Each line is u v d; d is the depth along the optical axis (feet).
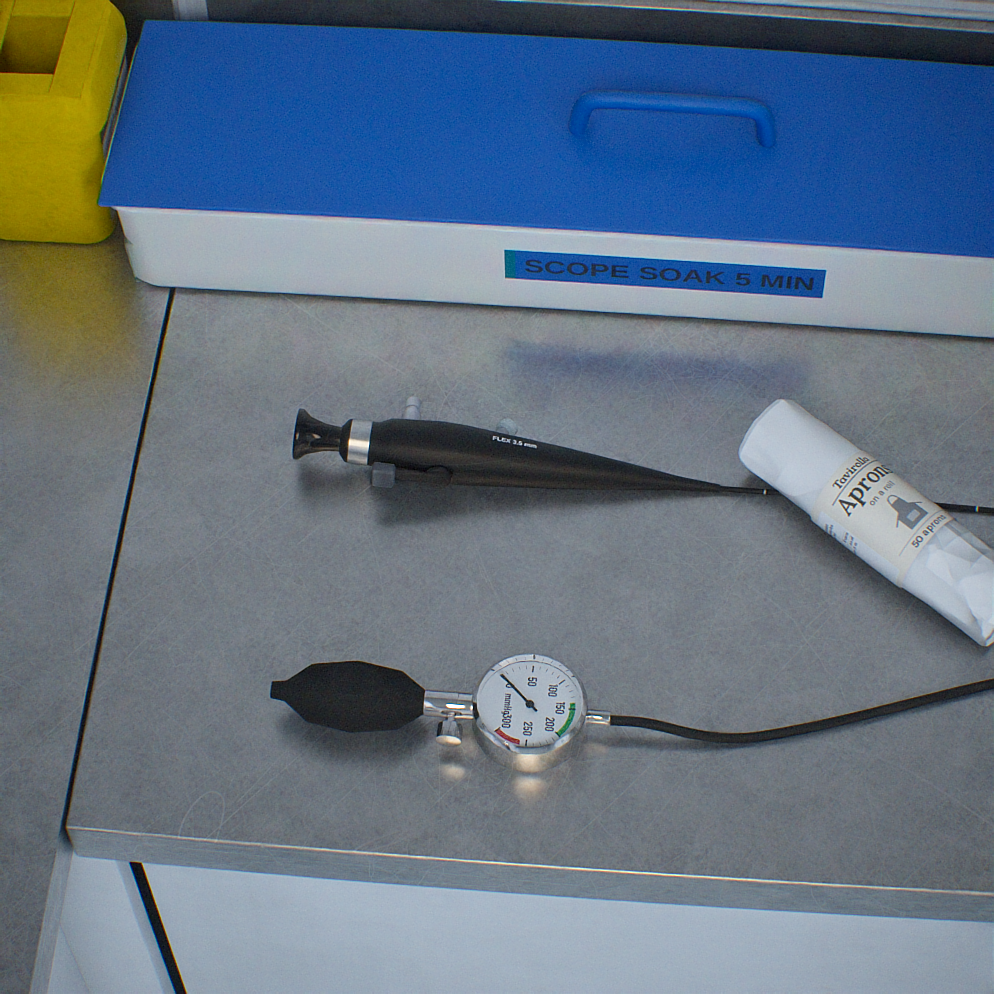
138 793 4.569
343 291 5.189
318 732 4.637
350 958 5.254
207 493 4.947
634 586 4.807
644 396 5.062
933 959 5.003
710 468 4.959
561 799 4.550
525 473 4.876
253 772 4.592
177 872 4.963
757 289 5.048
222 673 4.713
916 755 4.584
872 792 4.543
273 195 4.973
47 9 5.057
